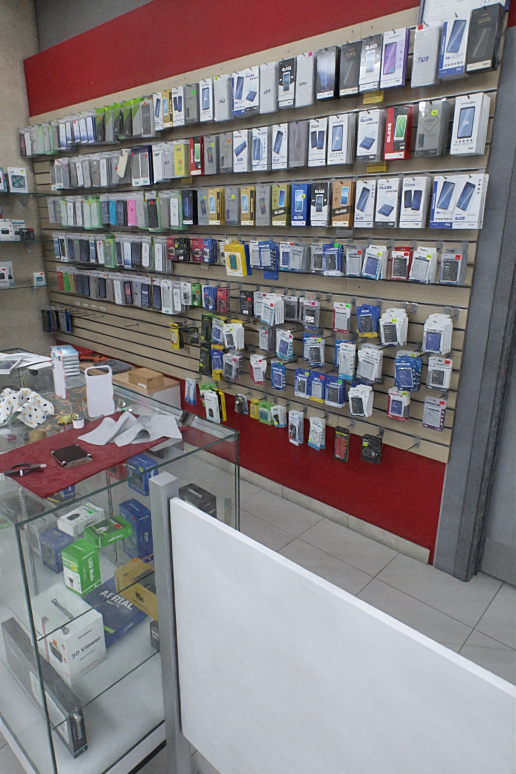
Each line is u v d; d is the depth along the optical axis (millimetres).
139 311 3525
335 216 2202
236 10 2453
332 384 2348
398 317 2004
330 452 2664
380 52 1915
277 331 2572
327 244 2203
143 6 2874
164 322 3359
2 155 3902
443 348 1914
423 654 777
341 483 2660
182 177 2869
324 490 2752
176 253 2902
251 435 3053
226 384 3075
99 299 3700
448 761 790
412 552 2439
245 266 2580
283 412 2696
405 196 1973
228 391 3076
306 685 984
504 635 1993
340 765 968
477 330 2006
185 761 1444
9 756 1530
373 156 2025
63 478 1193
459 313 2027
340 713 935
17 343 4287
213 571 1115
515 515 2174
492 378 2003
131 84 3089
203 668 1237
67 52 3462
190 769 1471
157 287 3185
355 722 913
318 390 2407
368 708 883
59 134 3545
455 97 1875
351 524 2660
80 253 3732
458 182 1830
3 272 3836
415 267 1952
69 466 1241
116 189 3394
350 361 2254
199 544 1129
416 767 838
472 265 1965
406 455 2358
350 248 2163
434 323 1921
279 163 2339
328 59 2064
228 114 2493
